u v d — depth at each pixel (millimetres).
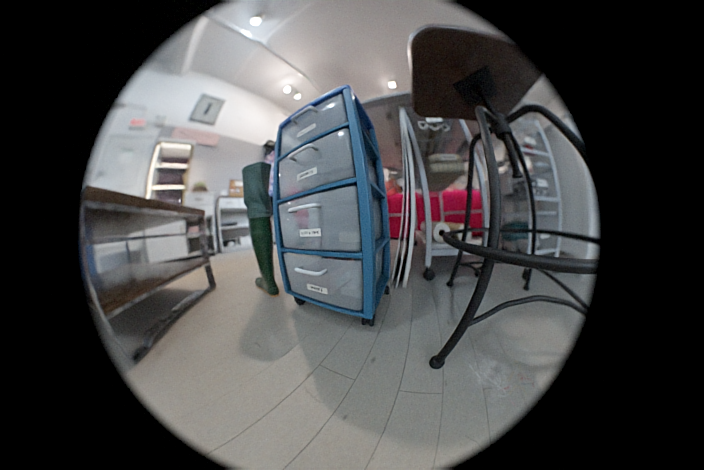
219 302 355
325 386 125
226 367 109
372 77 1622
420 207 1444
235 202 1673
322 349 224
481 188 313
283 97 2104
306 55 908
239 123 1645
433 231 519
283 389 106
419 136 503
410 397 74
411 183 421
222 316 279
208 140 1181
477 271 208
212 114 1022
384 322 300
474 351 97
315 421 51
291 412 62
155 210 133
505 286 205
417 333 226
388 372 142
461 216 1169
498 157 2700
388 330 265
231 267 858
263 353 187
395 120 547
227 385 69
